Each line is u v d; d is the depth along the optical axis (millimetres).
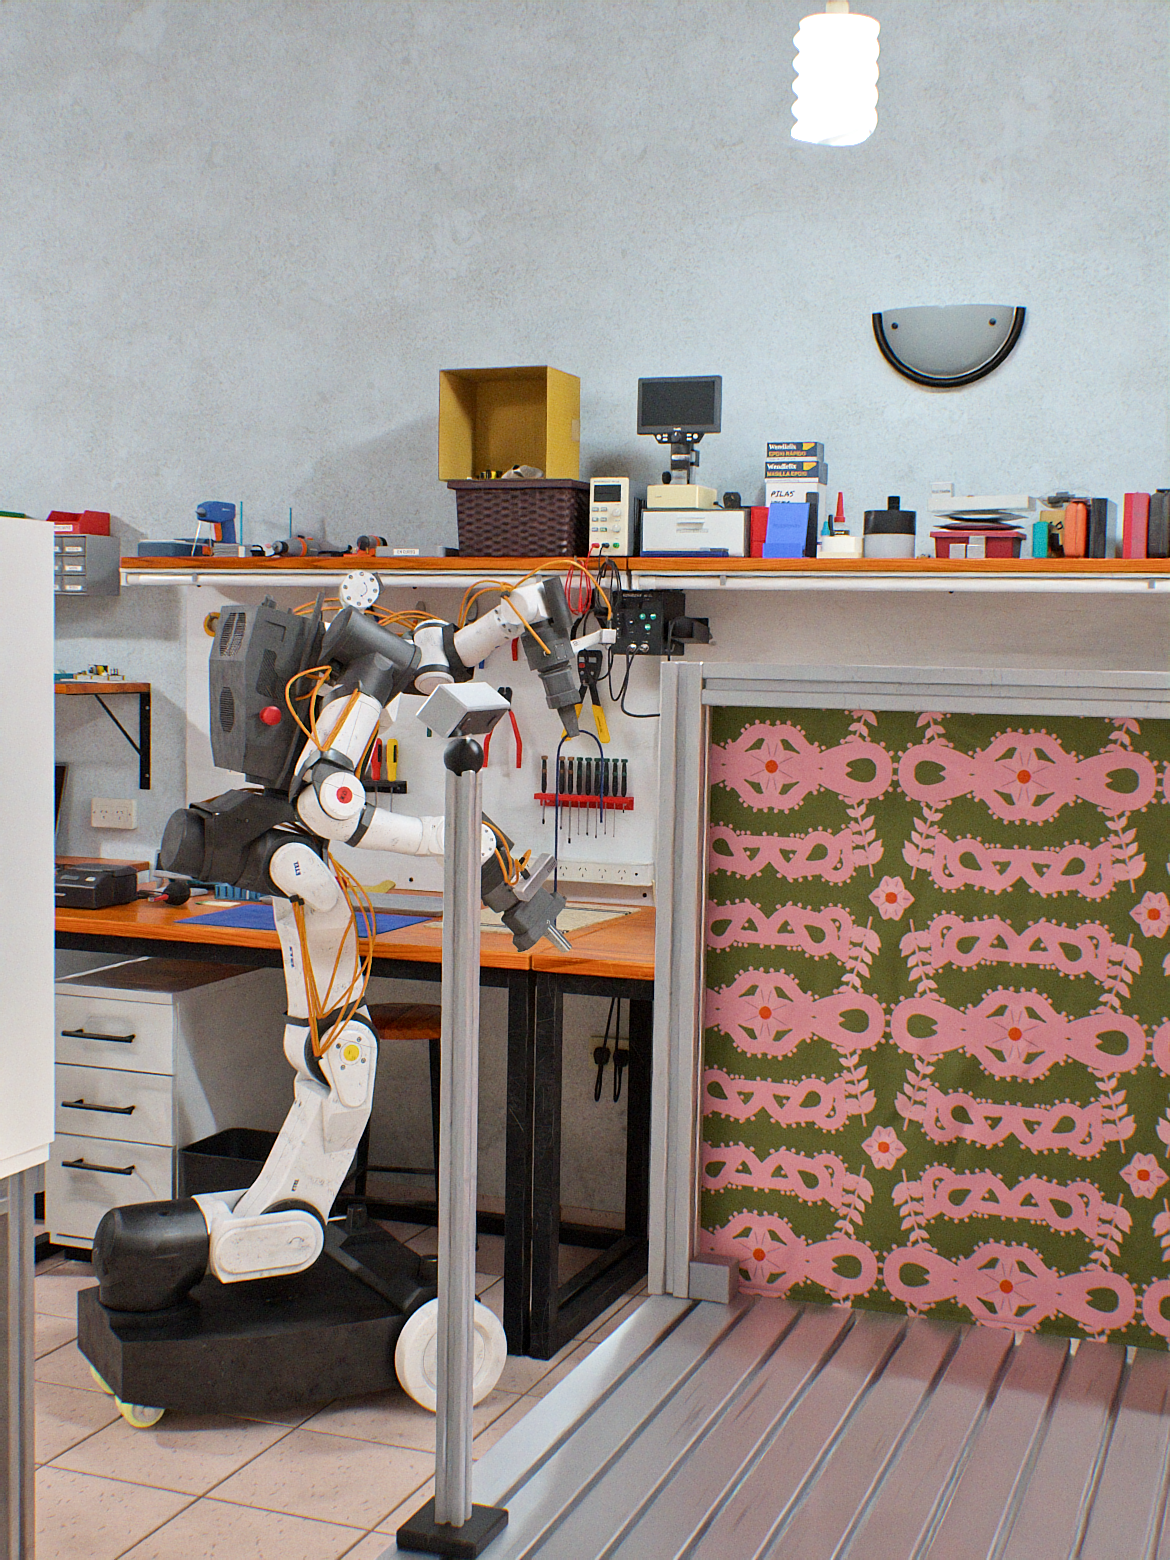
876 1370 1716
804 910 1858
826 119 3290
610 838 4413
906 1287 1846
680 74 4270
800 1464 1506
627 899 4407
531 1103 3748
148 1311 3417
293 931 3552
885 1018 1837
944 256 4089
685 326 4300
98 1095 4153
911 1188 1838
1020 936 1789
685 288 4294
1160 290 3939
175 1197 4115
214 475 4747
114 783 4903
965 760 1797
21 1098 1902
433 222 4501
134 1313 3405
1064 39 3977
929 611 4125
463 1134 1342
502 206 4437
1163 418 3952
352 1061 3539
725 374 4274
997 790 1788
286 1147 3588
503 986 3724
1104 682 1711
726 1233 1905
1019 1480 1493
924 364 4069
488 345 4470
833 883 1847
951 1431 1575
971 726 1793
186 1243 3440
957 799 1801
